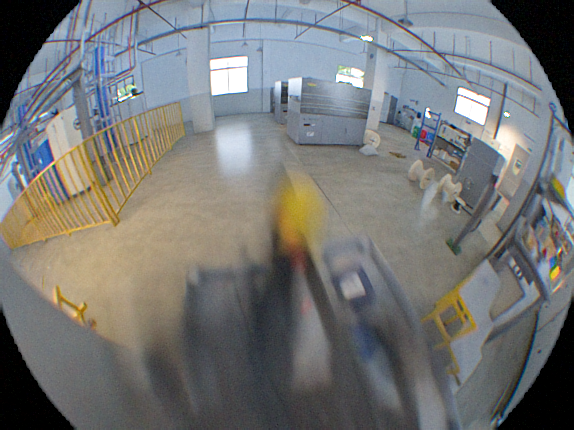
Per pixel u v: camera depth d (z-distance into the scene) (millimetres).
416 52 3442
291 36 4781
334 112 2971
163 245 1341
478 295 408
